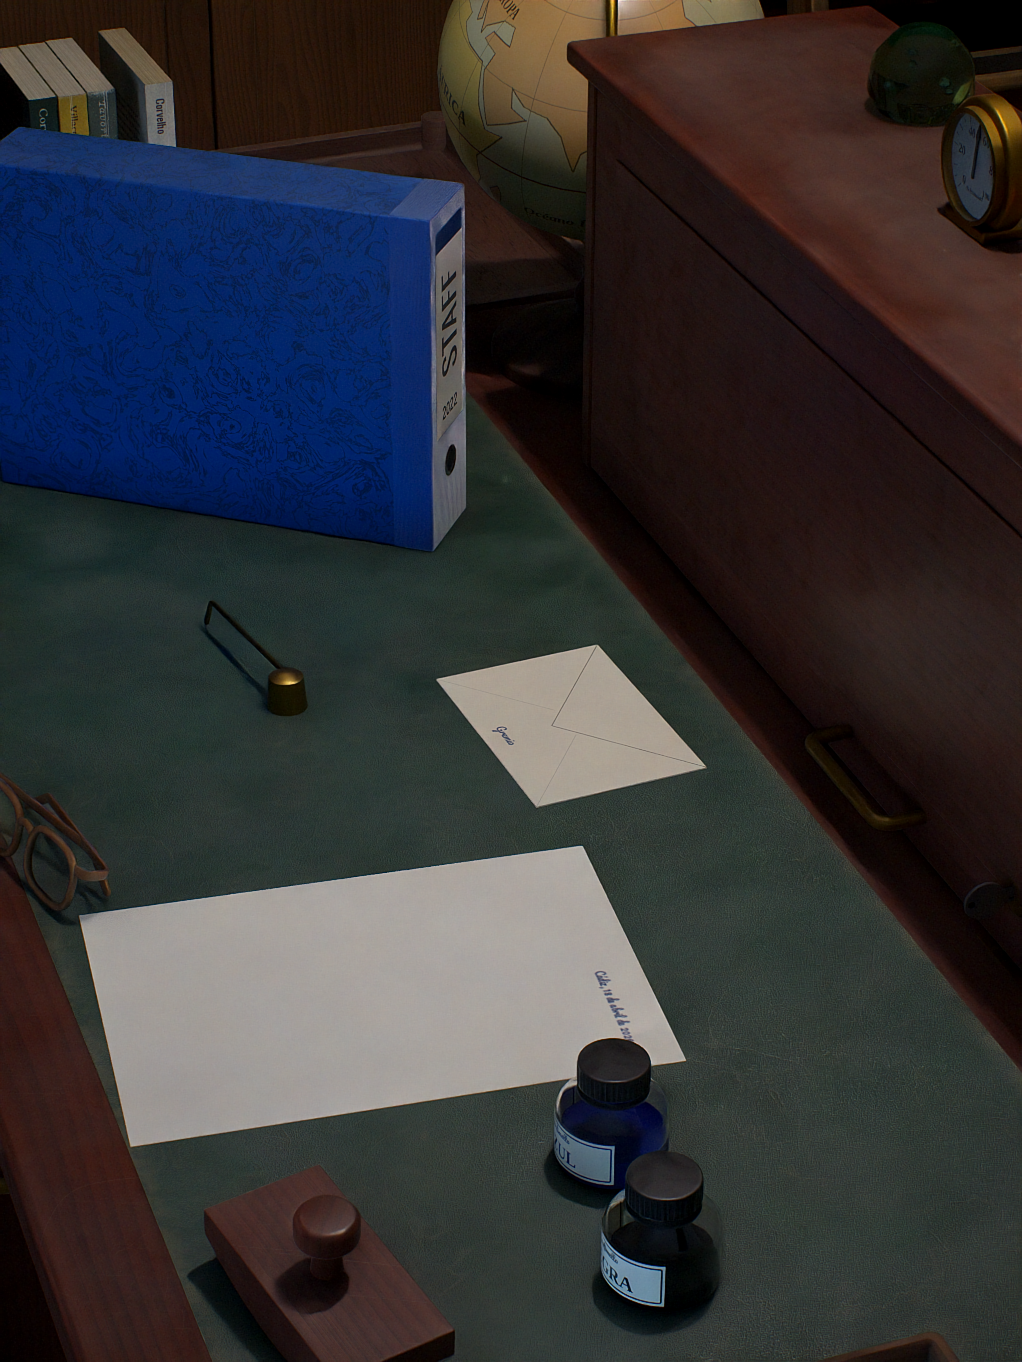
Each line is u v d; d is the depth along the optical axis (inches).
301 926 68.12
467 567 82.44
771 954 67.30
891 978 66.56
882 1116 62.50
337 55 151.71
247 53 149.76
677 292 78.47
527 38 85.26
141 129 99.20
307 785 73.12
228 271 80.84
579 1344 56.75
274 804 72.40
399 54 152.84
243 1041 64.53
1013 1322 57.29
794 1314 57.46
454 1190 60.47
